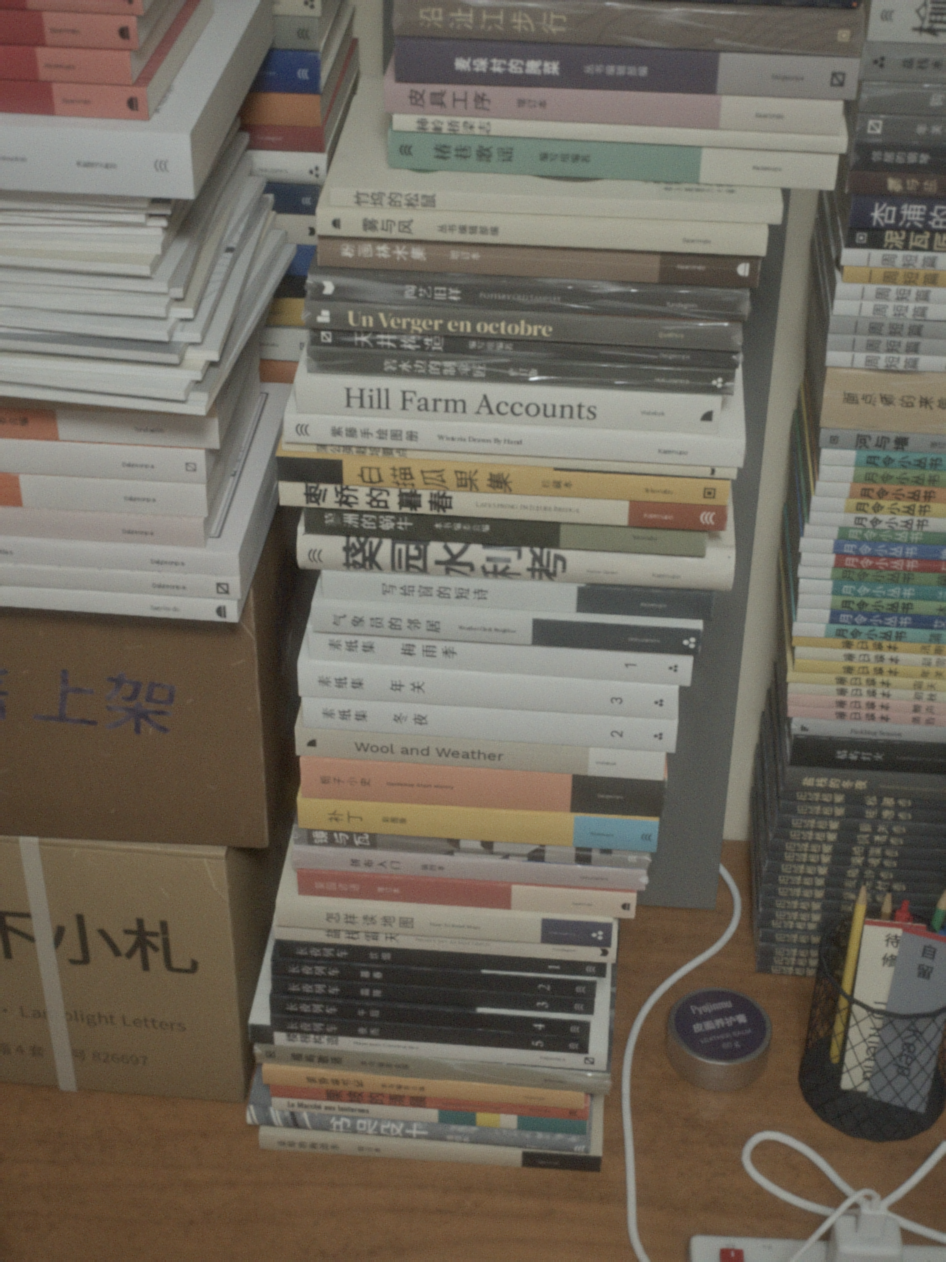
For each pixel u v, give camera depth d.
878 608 1.274
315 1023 1.256
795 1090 1.386
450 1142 1.325
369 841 1.172
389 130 0.929
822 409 1.194
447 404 0.982
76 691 1.167
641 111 0.911
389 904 1.194
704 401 0.971
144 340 0.956
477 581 1.058
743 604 1.393
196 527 1.051
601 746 1.113
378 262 0.946
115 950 1.290
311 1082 1.293
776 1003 1.452
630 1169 1.321
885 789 1.357
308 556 1.049
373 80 1.032
